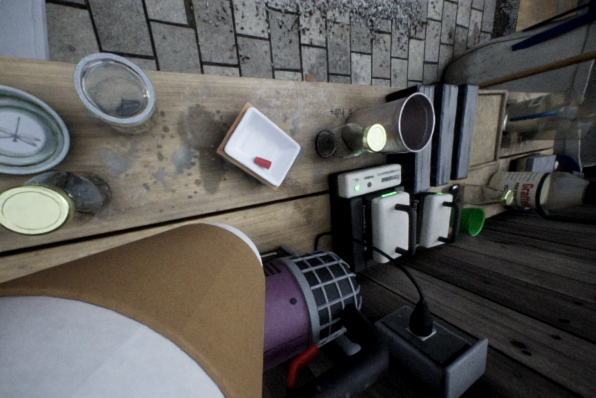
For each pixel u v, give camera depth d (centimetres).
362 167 54.0
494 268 62.2
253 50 100.7
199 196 39.1
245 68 100.4
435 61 157.6
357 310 30.5
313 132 47.6
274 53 105.4
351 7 119.7
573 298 49.4
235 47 97.1
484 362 34.4
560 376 34.4
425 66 154.1
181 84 35.3
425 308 36.1
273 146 41.6
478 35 174.6
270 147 41.4
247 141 39.0
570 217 76.4
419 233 62.5
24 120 27.8
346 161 52.9
